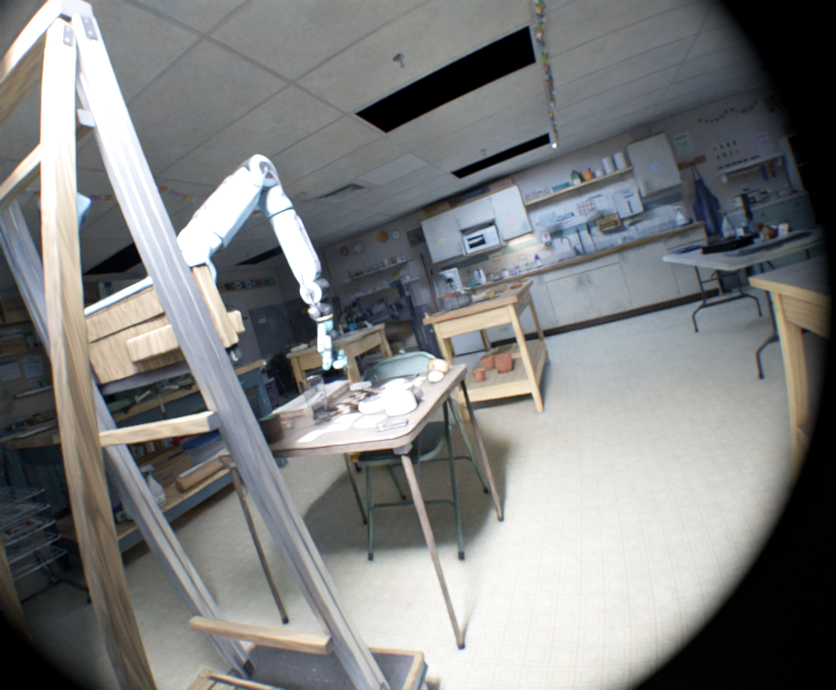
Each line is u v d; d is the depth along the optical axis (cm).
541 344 390.4
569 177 551.0
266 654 109.9
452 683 100.9
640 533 135.1
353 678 83.0
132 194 65.6
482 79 267.0
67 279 52.0
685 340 332.2
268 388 612.6
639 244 472.8
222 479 281.5
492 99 303.3
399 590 148.9
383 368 212.4
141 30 142.4
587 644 98.5
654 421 214.7
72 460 47.3
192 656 136.4
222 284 673.5
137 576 208.2
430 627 125.5
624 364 328.3
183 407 271.2
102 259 408.6
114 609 44.5
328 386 202.7
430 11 182.0
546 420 269.6
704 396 219.9
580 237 553.6
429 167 437.6
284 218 120.2
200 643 143.5
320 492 264.0
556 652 99.9
